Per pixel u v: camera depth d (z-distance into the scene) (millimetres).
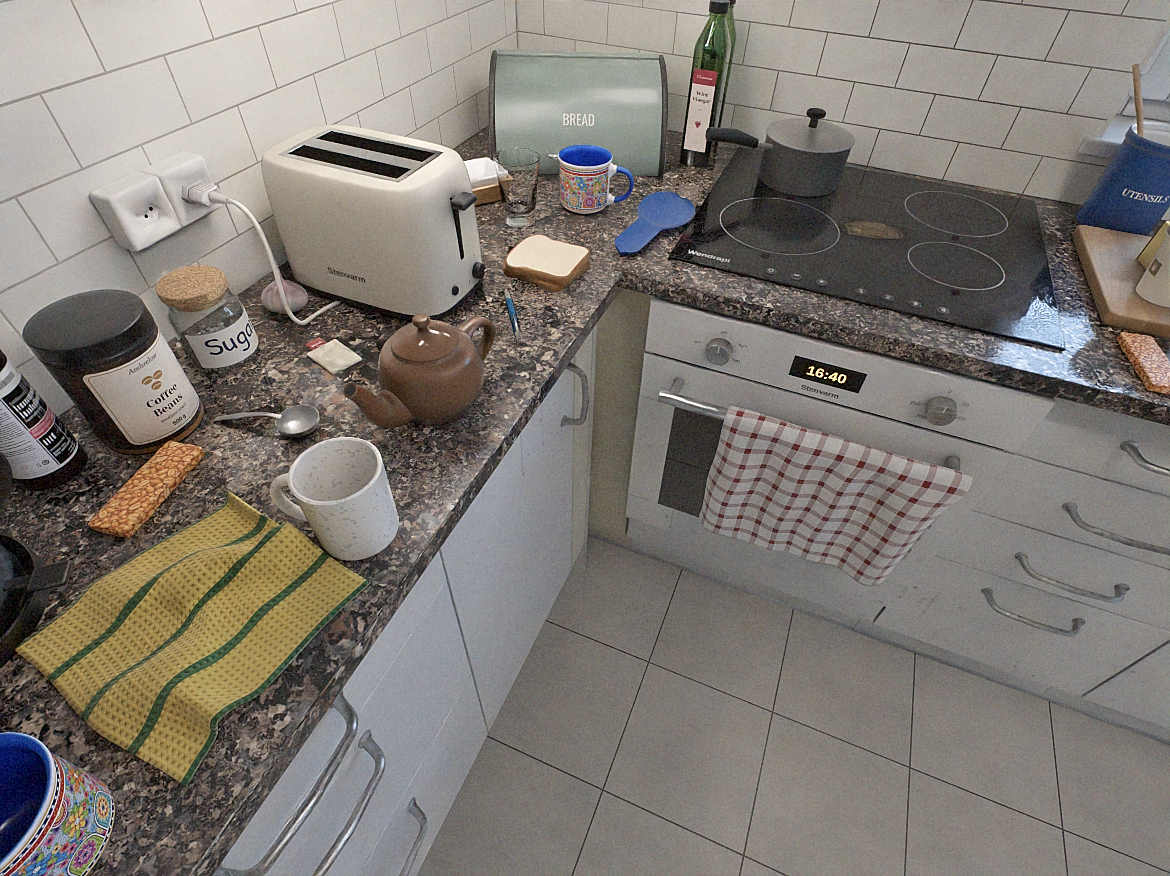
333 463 600
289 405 749
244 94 821
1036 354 866
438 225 787
